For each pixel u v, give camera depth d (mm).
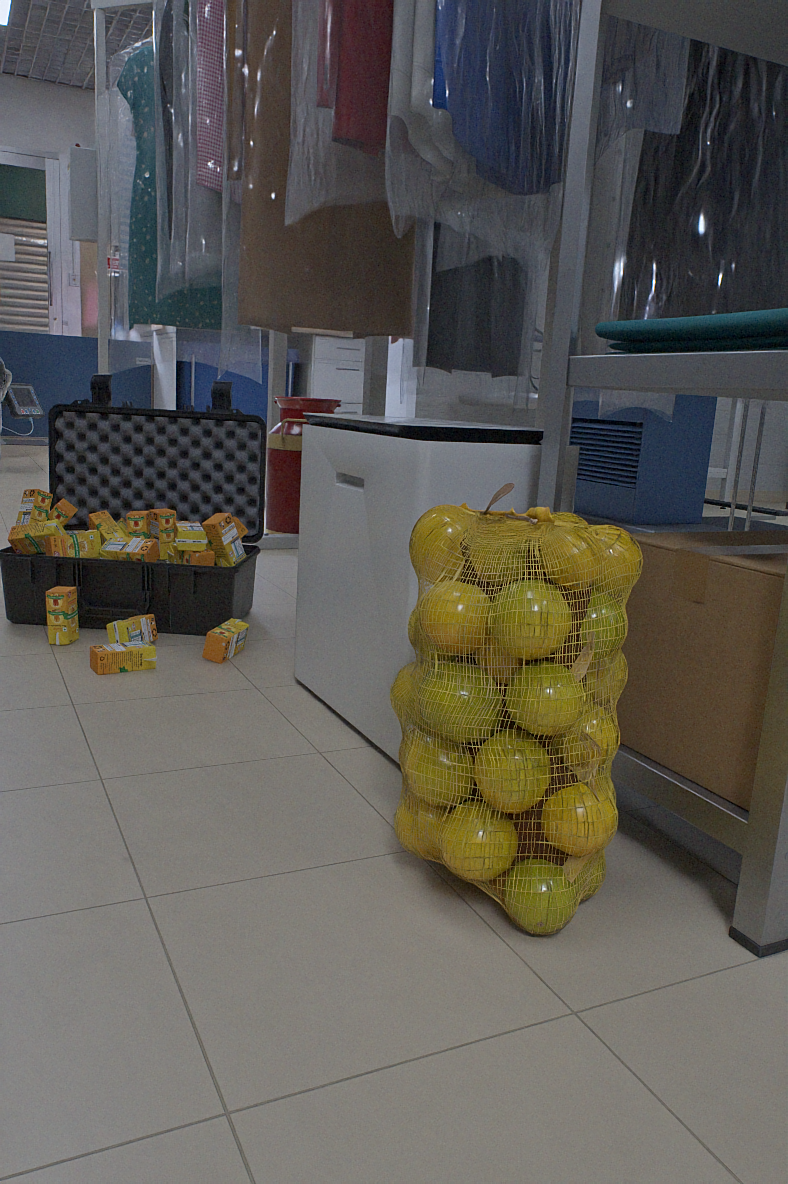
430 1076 689
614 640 855
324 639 1470
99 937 838
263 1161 604
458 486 1182
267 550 2920
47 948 817
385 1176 598
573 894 868
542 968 829
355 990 783
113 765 1215
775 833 841
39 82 7083
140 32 6004
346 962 821
